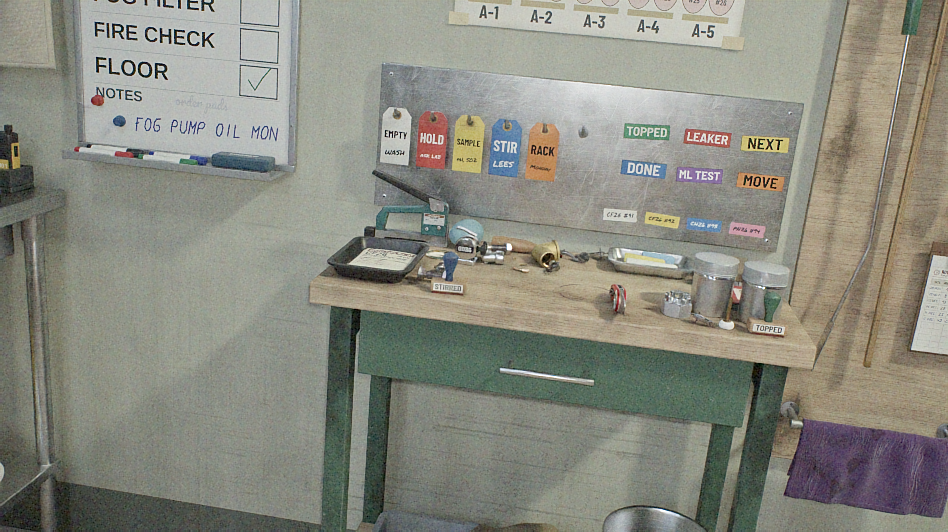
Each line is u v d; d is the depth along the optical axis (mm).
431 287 1471
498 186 1808
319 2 1782
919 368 1775
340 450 1590
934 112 1644
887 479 1767
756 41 1676
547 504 2004
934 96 1637
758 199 1735
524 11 1723
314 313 1967
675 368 1442
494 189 1811
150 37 1843
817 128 1700
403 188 1740
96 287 2034
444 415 1985
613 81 1735
